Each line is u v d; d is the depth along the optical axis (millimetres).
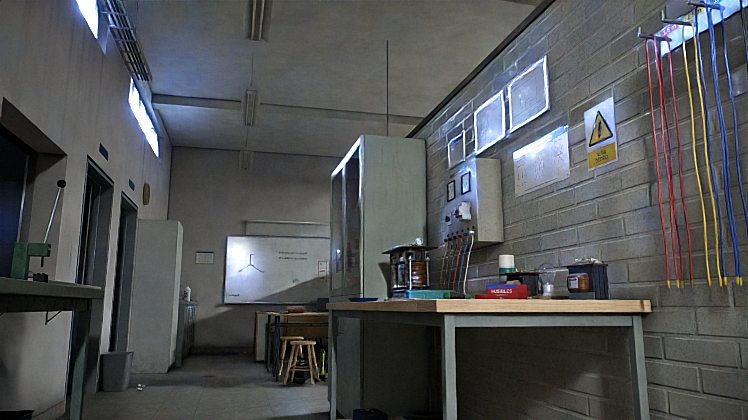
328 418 4132
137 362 6846
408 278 2993
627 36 1798
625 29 1809
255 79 7274
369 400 3337
